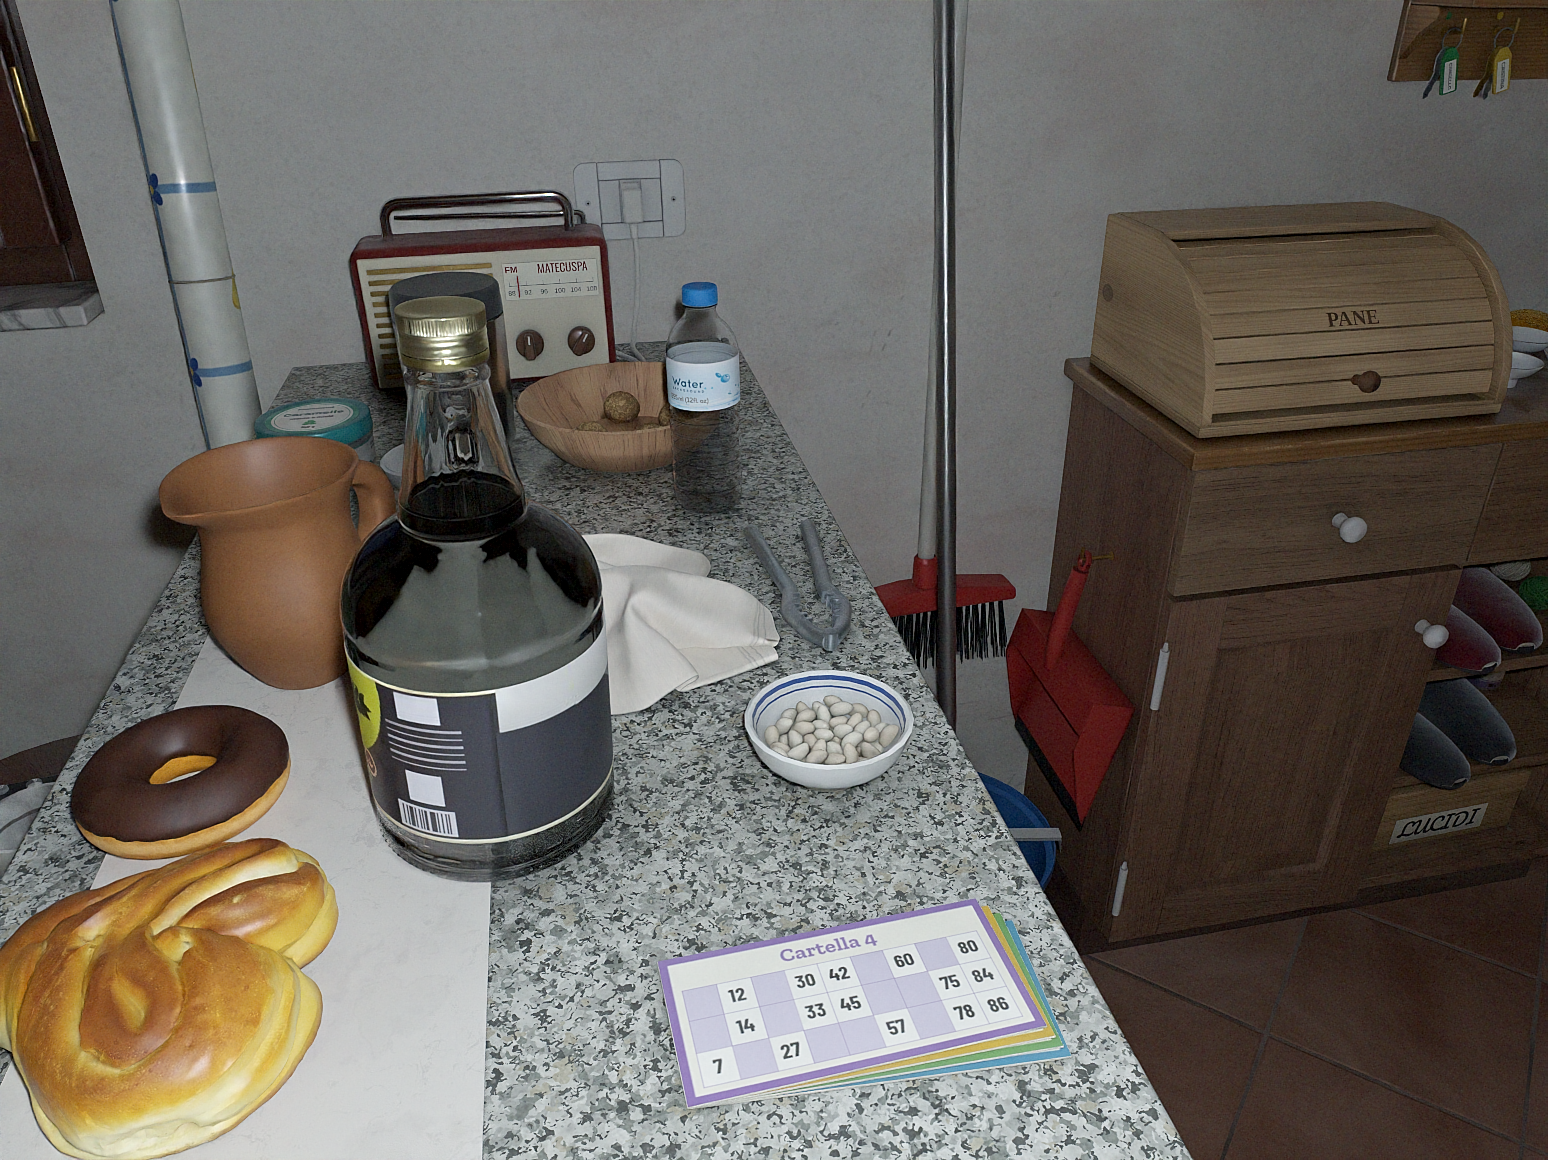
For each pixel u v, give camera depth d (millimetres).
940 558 1315
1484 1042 1481
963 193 1312
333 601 647
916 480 1482
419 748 489
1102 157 1323
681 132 1220
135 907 464
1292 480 1208
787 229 1293
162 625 755
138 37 1027
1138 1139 417
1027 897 527
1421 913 1686
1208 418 1165
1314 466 1204
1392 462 1222
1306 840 1498
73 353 1206
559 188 1224
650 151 1224
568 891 534
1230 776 1408
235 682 692
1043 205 1337
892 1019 462
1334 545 1262
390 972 490
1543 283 1524
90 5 1061
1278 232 1246
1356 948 1628
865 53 1218
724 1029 459
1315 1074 1444
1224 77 1305
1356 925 1667
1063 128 1298
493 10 1130
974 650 1634
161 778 589
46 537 1295
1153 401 1258
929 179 1297
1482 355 1216
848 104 1240
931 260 1343
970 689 1667
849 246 1316
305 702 672
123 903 464
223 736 586
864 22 1203
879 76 1232
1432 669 1434
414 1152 415
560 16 1144
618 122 1203
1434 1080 1432
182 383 1243
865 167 1276
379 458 1009
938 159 1188
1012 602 1606
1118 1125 423
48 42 1068
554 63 1164
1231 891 1513
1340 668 1356
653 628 704
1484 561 1361
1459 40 1323
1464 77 1347
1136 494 1309
